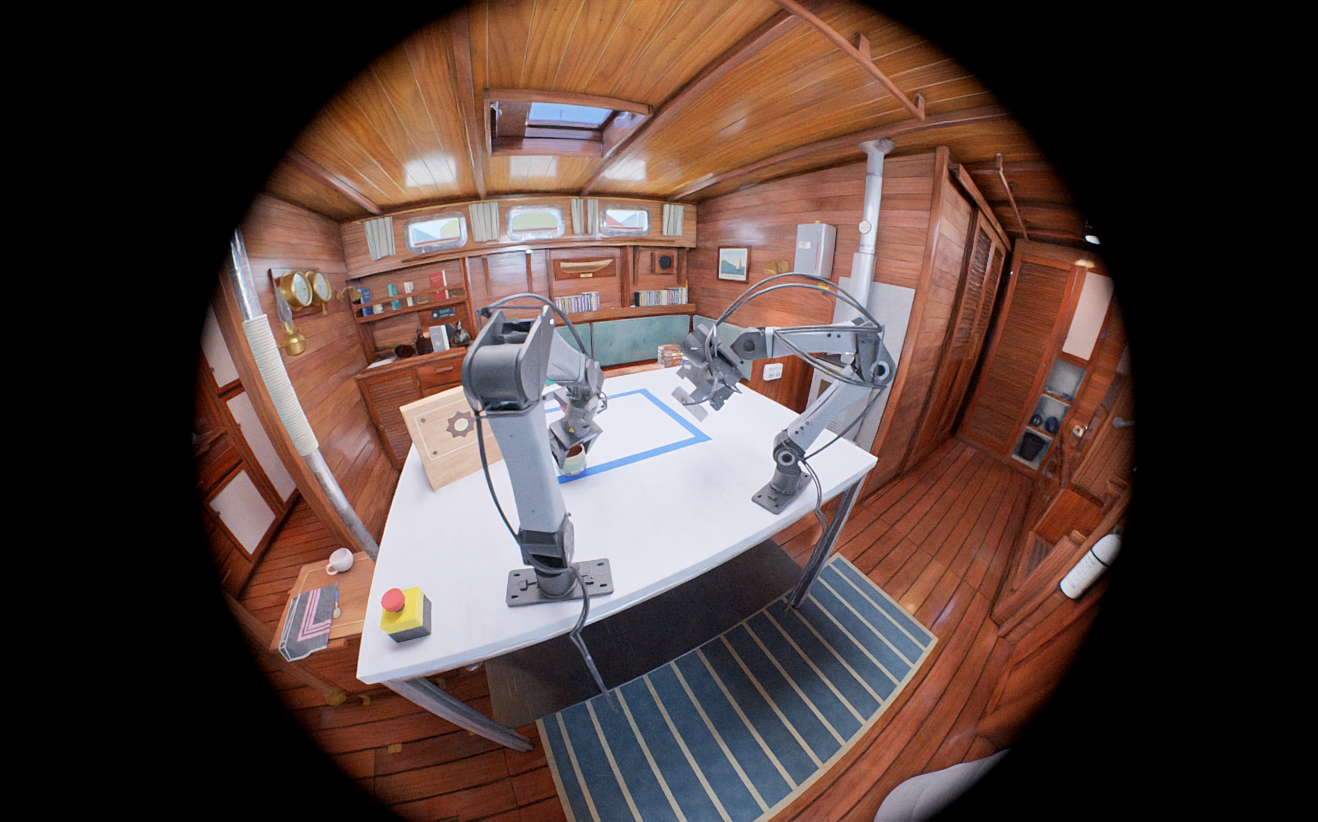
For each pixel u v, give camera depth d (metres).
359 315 1.673
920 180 0.993
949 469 2.139
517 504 0.403
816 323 1.847
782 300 2.045
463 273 1.907
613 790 0.644
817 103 0.791
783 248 1.892
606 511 0.667
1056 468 1.284
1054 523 1.082
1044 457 1.782
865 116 0.801
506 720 0.671
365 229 1.397
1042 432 1.789
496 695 0.735
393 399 1.792
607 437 0.944
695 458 0.849
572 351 0.476
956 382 1.975
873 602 1.227
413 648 0.352
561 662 0.866
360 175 0.918
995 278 1.767
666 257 2.728
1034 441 1.915
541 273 2.387
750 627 1.193
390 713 0.717
